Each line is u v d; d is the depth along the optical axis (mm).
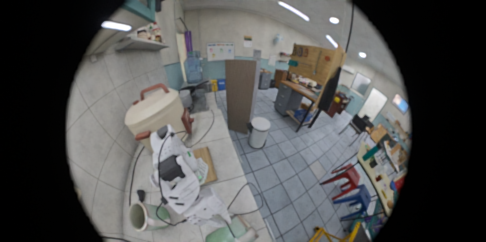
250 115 1332
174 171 104
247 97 1135
